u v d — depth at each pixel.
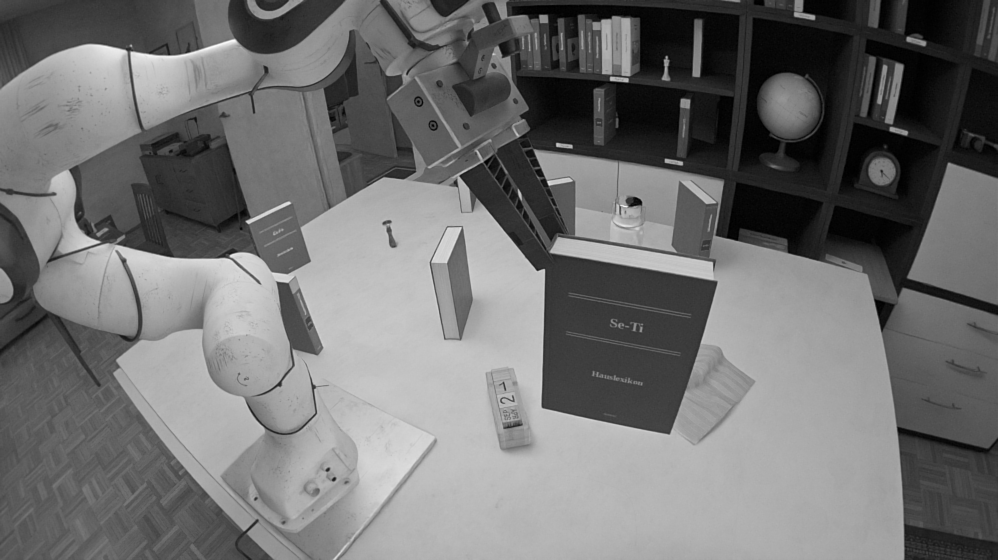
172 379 0.940
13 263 0.272
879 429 0.670
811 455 0.664
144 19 3.232
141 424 1.816
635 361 0.427
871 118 1.031
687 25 1.459
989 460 1.184
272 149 2.926
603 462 0.727
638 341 0.413
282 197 3.158
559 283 0.409
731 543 0.567
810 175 1.304
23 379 2.066
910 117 1.106
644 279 0.376
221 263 0.542
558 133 1.706
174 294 0.465
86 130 0.272
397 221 1.523
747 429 0.738
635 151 1.500
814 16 0.944
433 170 2.359
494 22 0.310
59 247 0.355
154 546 1.284
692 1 1.109
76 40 2.791
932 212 1.011
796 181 1.262
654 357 0.416
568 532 0.626
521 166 0.407
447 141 0.323
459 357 0.968
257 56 0.304
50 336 2.478
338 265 1.319
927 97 0.995
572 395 0.482
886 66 0.919
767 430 0.728
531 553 0.603
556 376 0.475
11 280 0.274
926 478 1.236
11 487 1.368
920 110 1.056
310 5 0.280
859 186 1.204
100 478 1.515
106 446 1.678
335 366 0.965
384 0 0.298
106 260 0.404
